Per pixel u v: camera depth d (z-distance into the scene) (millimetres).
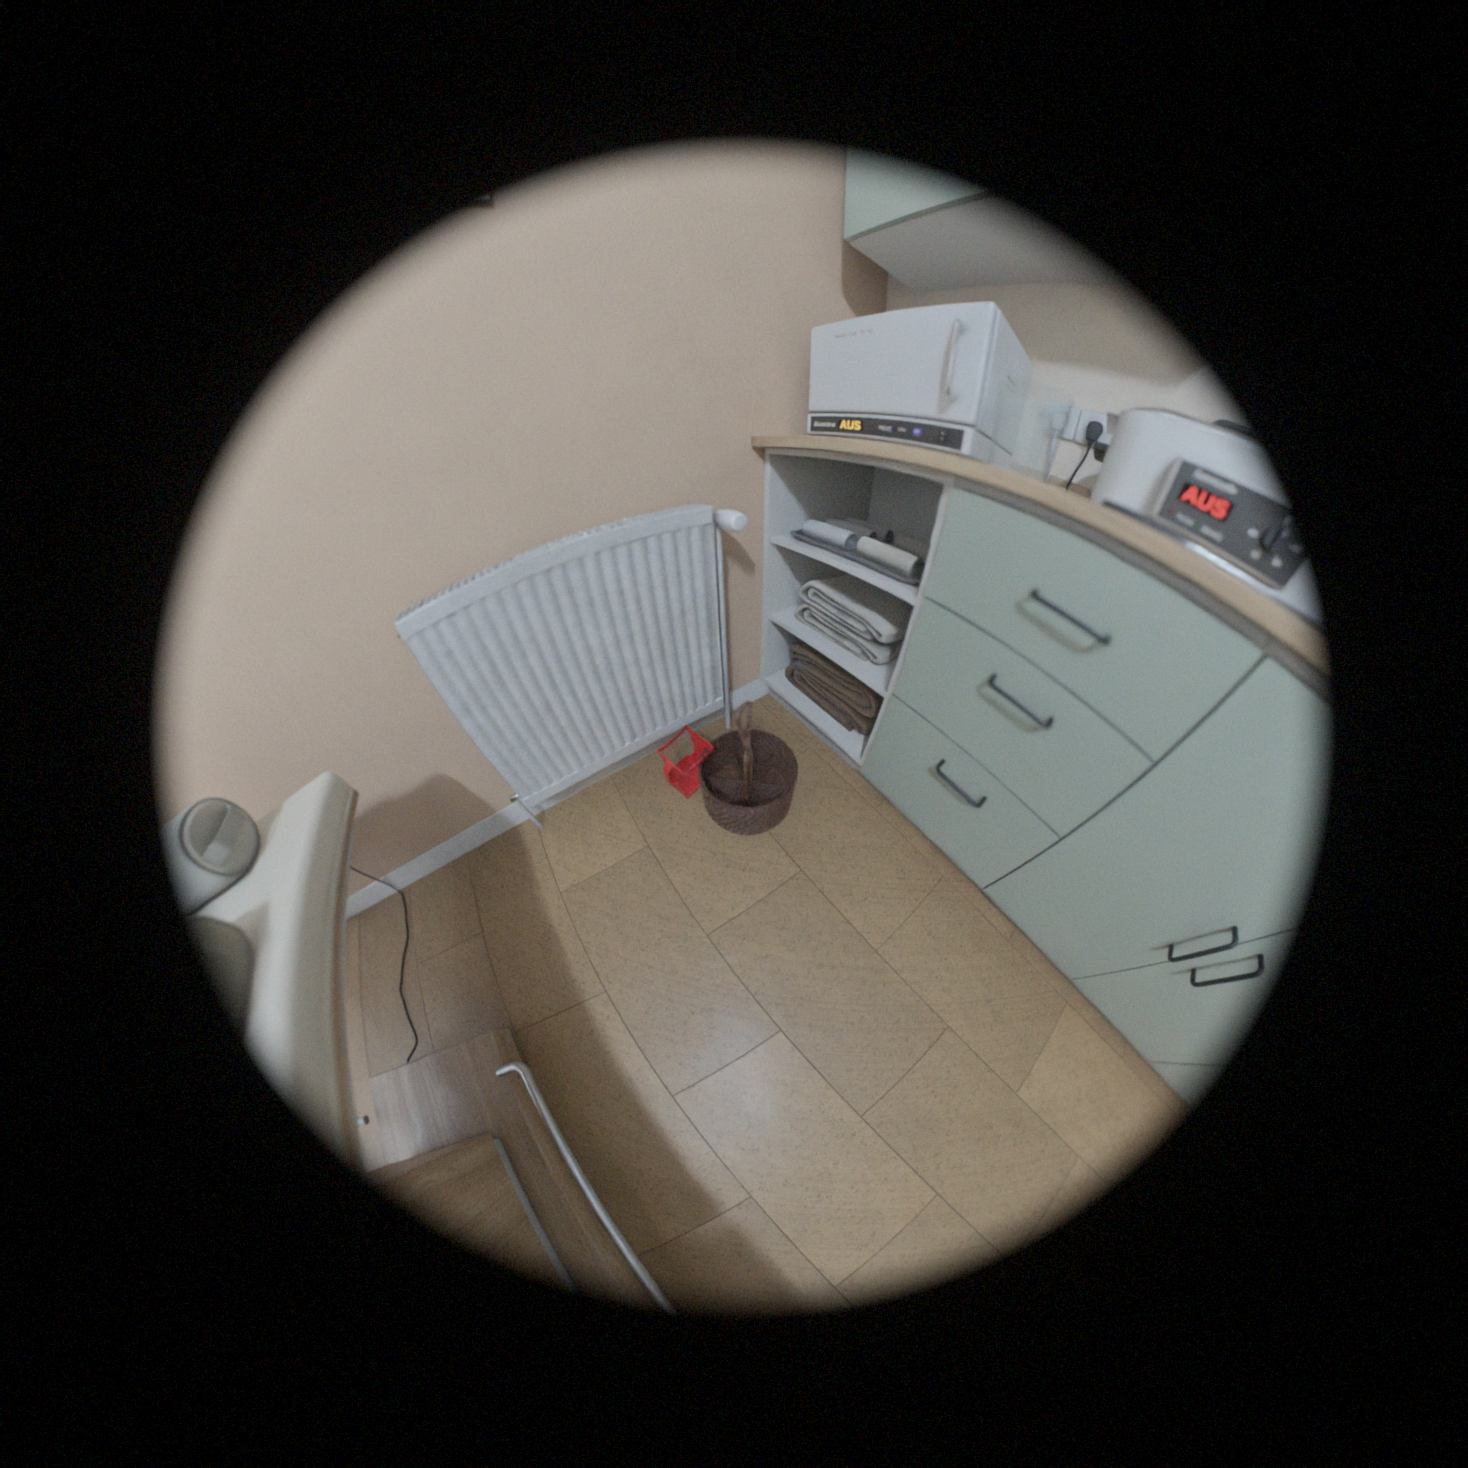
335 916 191
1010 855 546
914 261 235
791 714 1208
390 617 380
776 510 764
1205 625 144
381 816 539
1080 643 307
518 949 627
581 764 822
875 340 331
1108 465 208
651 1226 196
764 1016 564
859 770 1016
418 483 291
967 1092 362
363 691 398
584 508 521
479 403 271
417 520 326
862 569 649
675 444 528
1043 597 331
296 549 193
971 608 447
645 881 798
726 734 938
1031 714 394
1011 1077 356
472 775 699
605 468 488
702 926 721
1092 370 217
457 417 264
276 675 242
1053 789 420
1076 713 347
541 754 716
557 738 725
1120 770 298
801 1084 443
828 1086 434
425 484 300
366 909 583
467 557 431
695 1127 373
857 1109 387
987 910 679
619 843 871
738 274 283
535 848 840
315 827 216
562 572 507
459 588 396
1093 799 351
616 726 821
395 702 464
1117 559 214
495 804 799
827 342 394
